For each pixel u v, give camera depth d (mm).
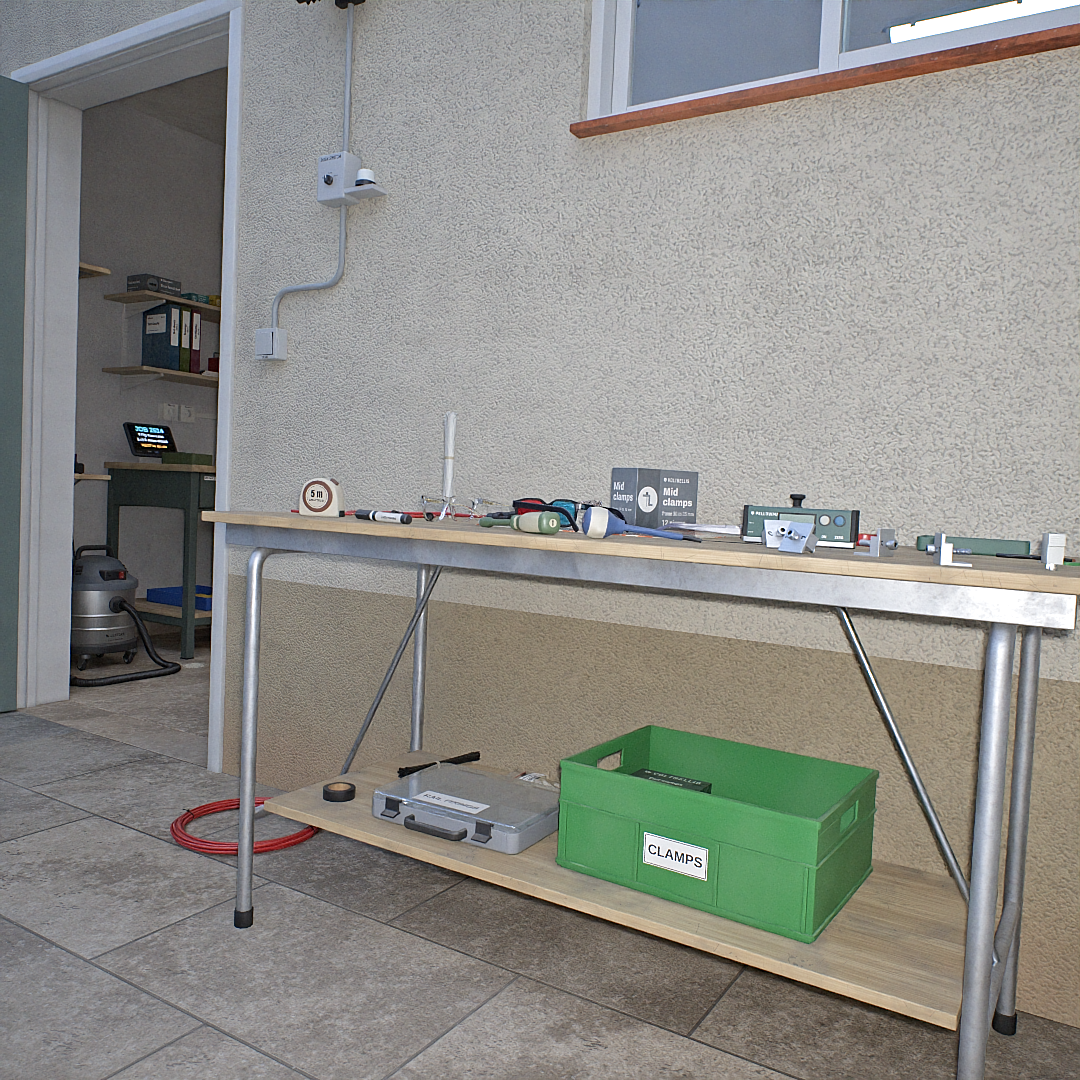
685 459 1820
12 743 2739
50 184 3119
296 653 2401
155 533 4689
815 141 1676
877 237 1622
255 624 1657
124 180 4424
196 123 4588
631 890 1376
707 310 1791
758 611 1746
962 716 1561
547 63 1973
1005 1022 1447
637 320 1870
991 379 1530
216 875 1897
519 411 2024
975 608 1030
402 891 1862
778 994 1537
